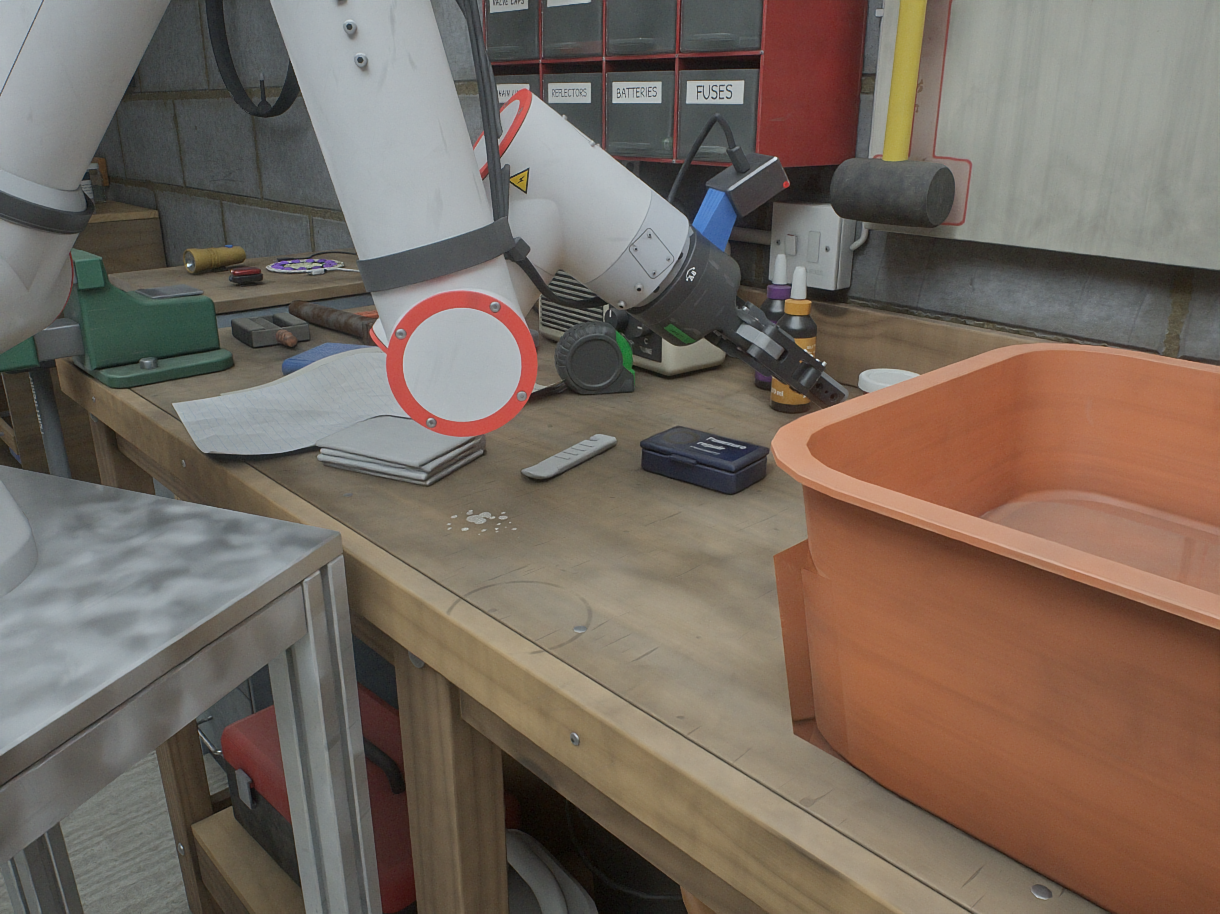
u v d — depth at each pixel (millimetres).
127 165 2595
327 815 637
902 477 484
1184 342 790
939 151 866
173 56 2190
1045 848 358
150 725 471
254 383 1012
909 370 962
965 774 375
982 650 347
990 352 559
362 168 464
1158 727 306
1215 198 714
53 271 607
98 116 574
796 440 407
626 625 547
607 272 615
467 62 1400
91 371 1027
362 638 738
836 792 414
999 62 808
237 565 554
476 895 708
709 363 1060
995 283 898
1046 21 772
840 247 982
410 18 450
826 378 686
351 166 466
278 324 1220
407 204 470
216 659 510
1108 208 772
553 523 679
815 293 1050
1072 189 789
